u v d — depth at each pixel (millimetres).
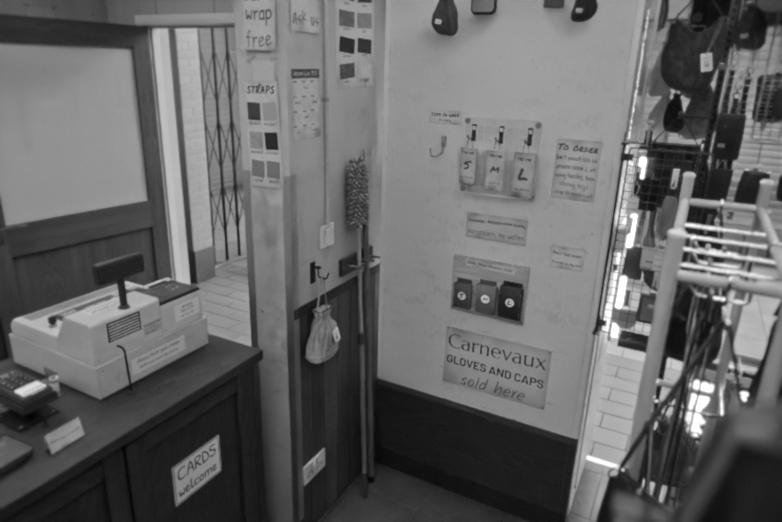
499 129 2018
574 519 2451
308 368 2132
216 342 1954
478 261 2211
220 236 6375
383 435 2701
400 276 2418
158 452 1619
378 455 2750
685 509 263
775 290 759
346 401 2444
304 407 2152
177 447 1683
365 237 2281
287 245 1909
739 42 1923
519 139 2024
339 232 2157
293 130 1803
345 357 2369
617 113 1849
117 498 1500
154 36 3376
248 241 1991
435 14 1958
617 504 376
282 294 1982
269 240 1945
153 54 3400
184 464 1720
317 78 1867
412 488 2606
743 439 234
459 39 2033
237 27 1775
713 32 1913
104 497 1479
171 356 1794
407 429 2621
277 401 2139
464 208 2195
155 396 1626
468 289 2241
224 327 4157
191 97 4568
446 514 2458
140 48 3280
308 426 2201
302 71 1792
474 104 2069
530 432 2315
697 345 870
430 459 2602
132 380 1675
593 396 2437
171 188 3695
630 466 919
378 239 2447
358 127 2148
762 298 5014
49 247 3089
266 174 1870
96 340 1556
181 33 4380
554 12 1860
